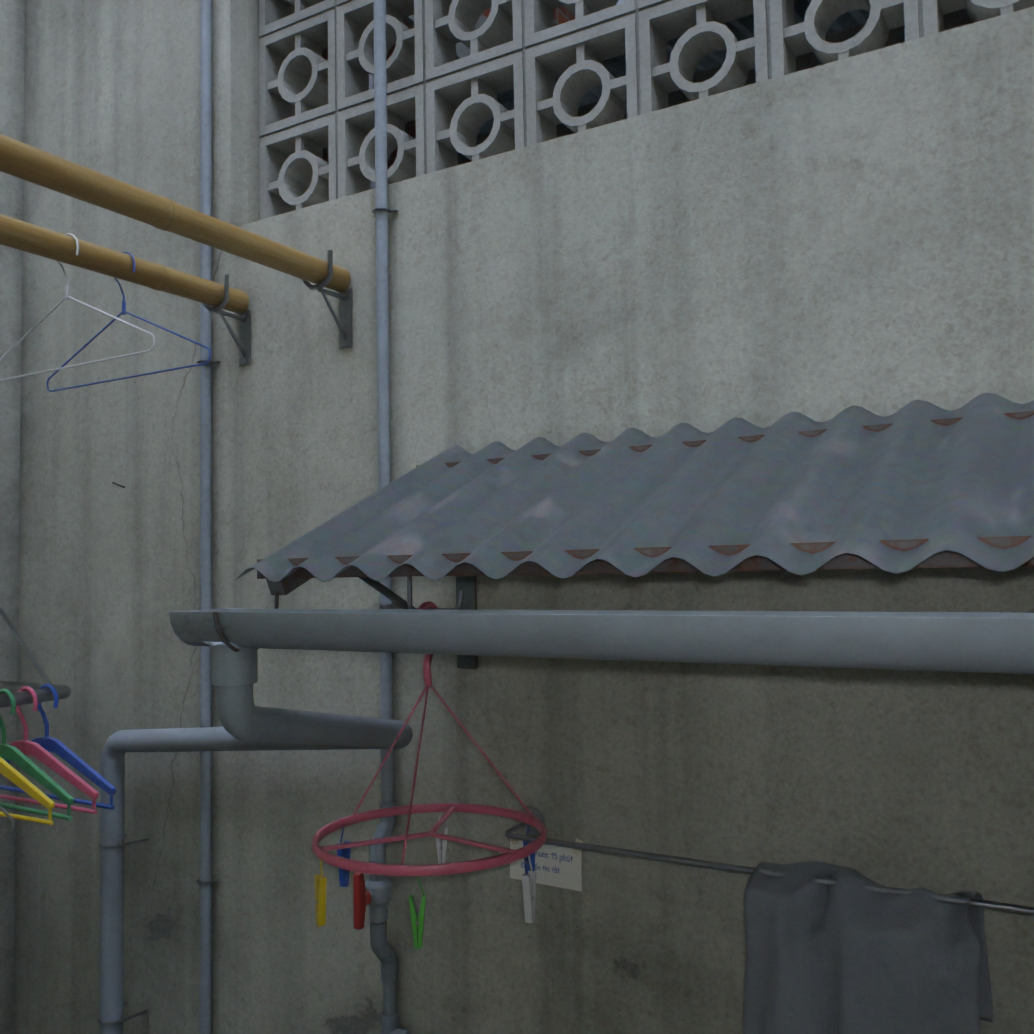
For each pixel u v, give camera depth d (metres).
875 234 1.245
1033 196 1.154
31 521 2.136
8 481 2.141
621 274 1.427
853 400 1.251
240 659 1.124
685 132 1.385
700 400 1.357
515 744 1.486
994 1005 1.140
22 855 2.104
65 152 2.128
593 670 1.424
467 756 1.530
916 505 0.924
